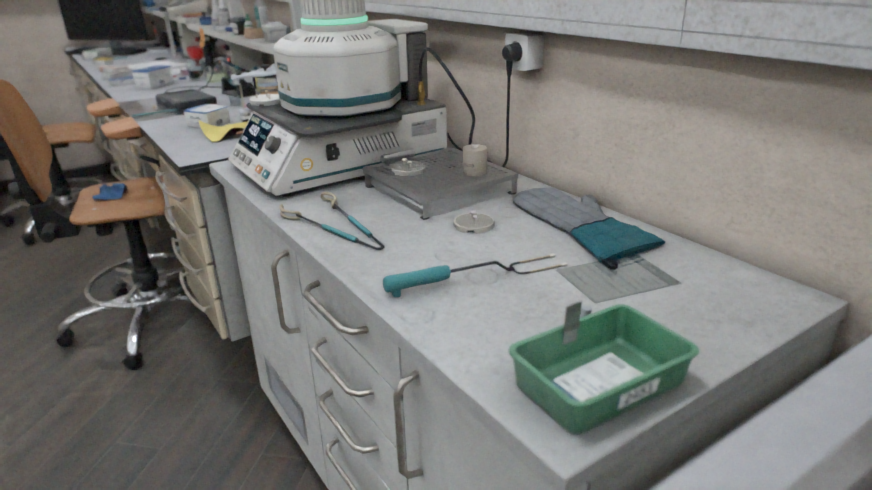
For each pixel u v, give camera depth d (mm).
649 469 693
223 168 1495
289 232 1135
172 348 2223
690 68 984
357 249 1062
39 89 3729
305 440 1539
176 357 2172
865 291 851
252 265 1529
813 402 553
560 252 1030
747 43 838
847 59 742
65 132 3185
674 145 1047
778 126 892
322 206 1249
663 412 669
